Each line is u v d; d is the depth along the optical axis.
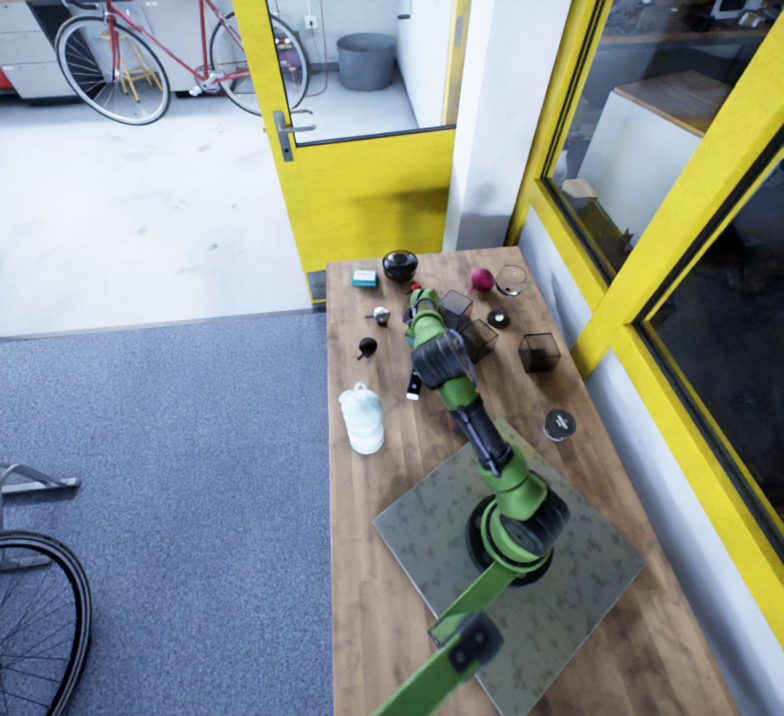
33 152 3.466
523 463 0.609
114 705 1.266
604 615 0.743
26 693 1.286
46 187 3.121
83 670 1.320
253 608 1.419
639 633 0.737
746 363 2.035
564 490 0.882
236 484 1.689
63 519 1.611
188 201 2.981
